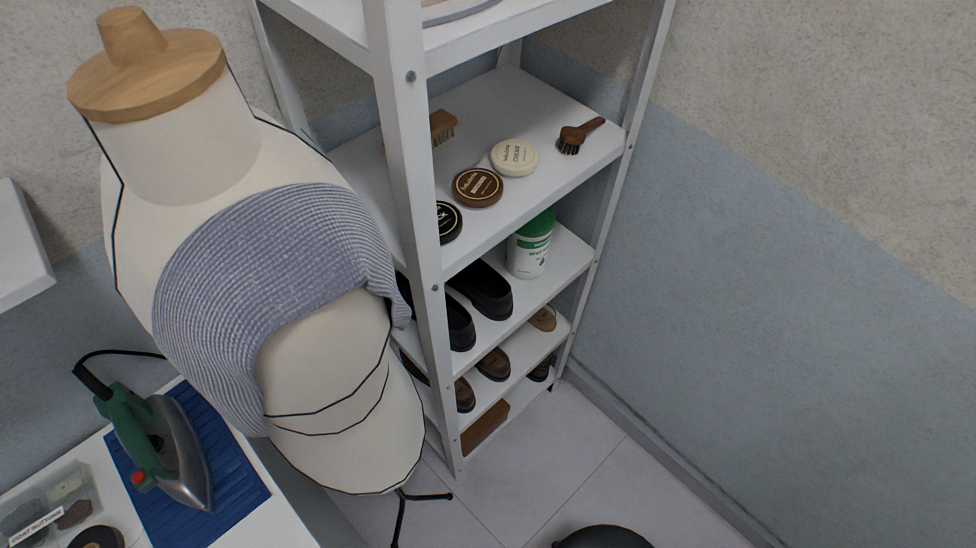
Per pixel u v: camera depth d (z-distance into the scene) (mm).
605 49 876
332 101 795
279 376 339
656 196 997
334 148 863
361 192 765
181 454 709
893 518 957
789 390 1004
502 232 742
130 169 298
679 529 1518
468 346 981
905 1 501
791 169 737
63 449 780
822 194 719
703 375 1207
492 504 1551
